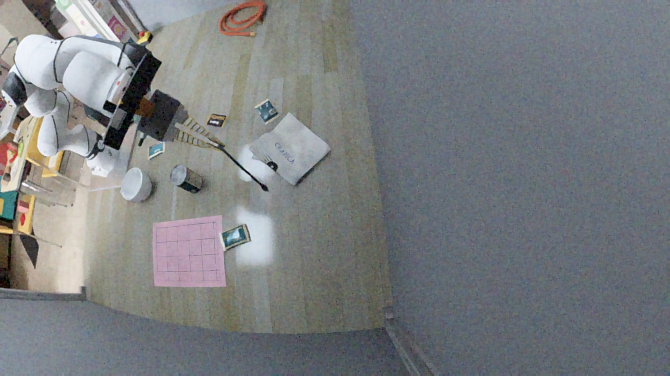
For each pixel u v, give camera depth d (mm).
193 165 758
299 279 649
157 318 588
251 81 865
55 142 429
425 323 333
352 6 917
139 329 452
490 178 163
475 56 157
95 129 1736
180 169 648
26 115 1777
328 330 604
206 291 629
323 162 757
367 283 646
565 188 91
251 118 811
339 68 877
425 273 334
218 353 409
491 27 128
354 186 733
